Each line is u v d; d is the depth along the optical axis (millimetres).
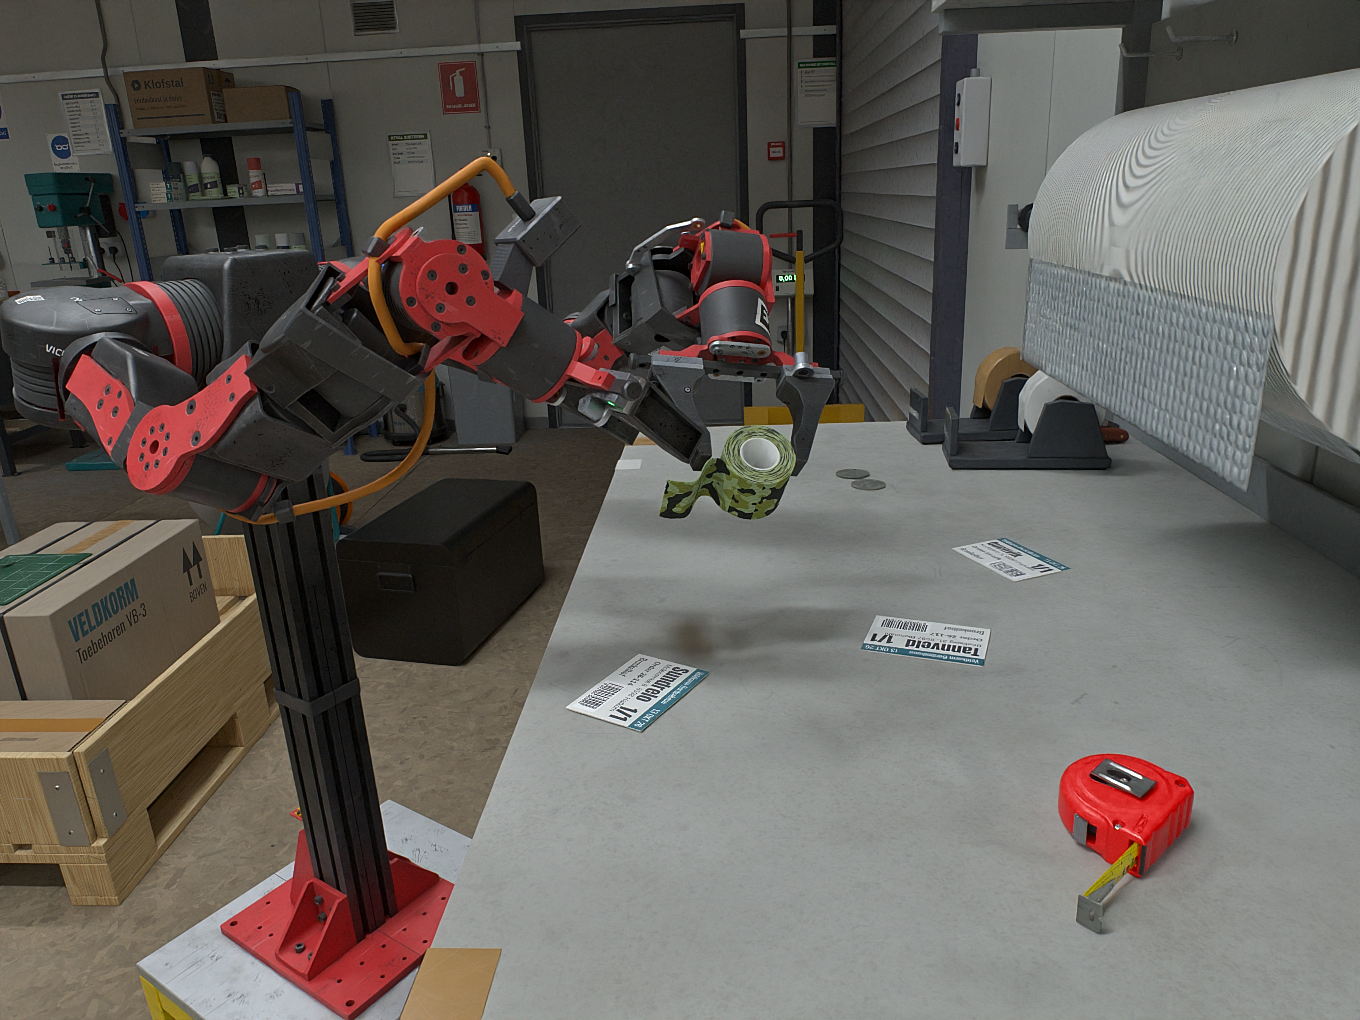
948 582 928
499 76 4867
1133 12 1294
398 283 551
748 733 687
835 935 498
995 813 588
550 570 3399
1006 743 660
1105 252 821
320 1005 999
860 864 549
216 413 595
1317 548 958
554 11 4757
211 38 4861
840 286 4955
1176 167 719
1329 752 631
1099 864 540
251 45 4868
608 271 5219
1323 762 621
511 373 603
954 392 2616
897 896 523
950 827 577
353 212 5119
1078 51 1671
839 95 4643
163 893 1862
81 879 1814
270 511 903
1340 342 572
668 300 833
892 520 1103
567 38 4848
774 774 638
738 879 542
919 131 2829
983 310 2358
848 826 582
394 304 569
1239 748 641
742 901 525
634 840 578
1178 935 486
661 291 836
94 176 4915
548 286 5230
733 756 660
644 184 5063
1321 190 545
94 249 4991
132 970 1672
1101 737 662
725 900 526
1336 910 496
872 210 3792
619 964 485
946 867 544
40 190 4644
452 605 2665
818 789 620
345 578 2730
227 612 2858
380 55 4838
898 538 1047
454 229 5125
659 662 791
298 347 568
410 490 4407
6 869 1945
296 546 934
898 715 701
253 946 1069
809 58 4765
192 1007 1001
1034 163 1933
